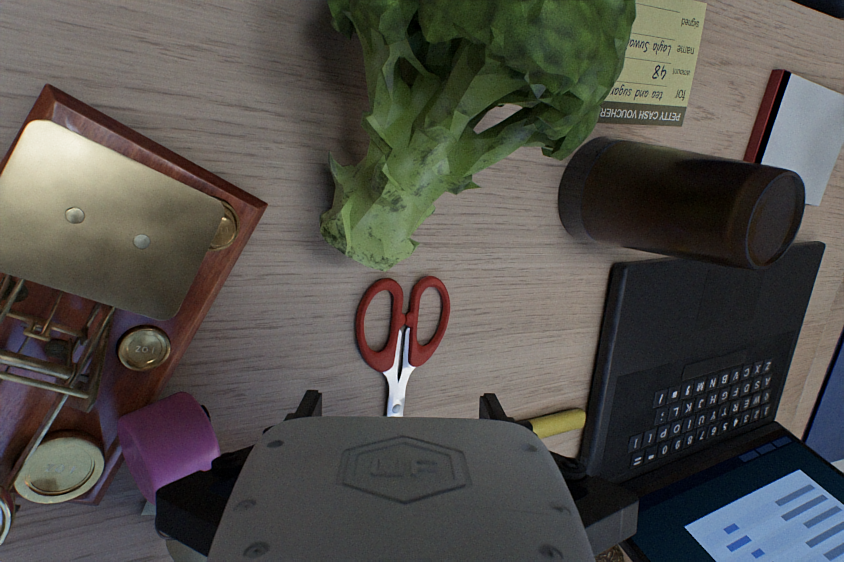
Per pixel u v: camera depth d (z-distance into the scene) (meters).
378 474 0.157
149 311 0.202
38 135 0.174
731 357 0.573
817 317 0.691
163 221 0.198
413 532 0.130
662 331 0.497
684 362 0.531
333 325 0.337
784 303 0.602
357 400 0.363
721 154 0.493
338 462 0.164
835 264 0.673
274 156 0.289
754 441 0.632
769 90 0.495
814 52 0.519
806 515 0.556
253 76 0.273
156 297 0.202
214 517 0.173
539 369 0.450
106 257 0.191
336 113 0.300
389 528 0.131
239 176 0.283
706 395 0.569
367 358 0.350
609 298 0.461
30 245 0.179
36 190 0.177
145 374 0.274
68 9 0.230
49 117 0.225
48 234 0.181
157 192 0.195
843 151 0.602
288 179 0.297
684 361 0.530
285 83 0.282
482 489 0.151
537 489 0.155
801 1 0.545
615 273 0.453
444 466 0.165
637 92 0.413
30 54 0.228
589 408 0.492
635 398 0.505
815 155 0.556
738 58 0.466
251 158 0.284
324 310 0.331
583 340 0.469
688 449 0.585
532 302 0.423
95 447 0.266
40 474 0.258
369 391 0.366
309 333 0.330
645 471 0.552
